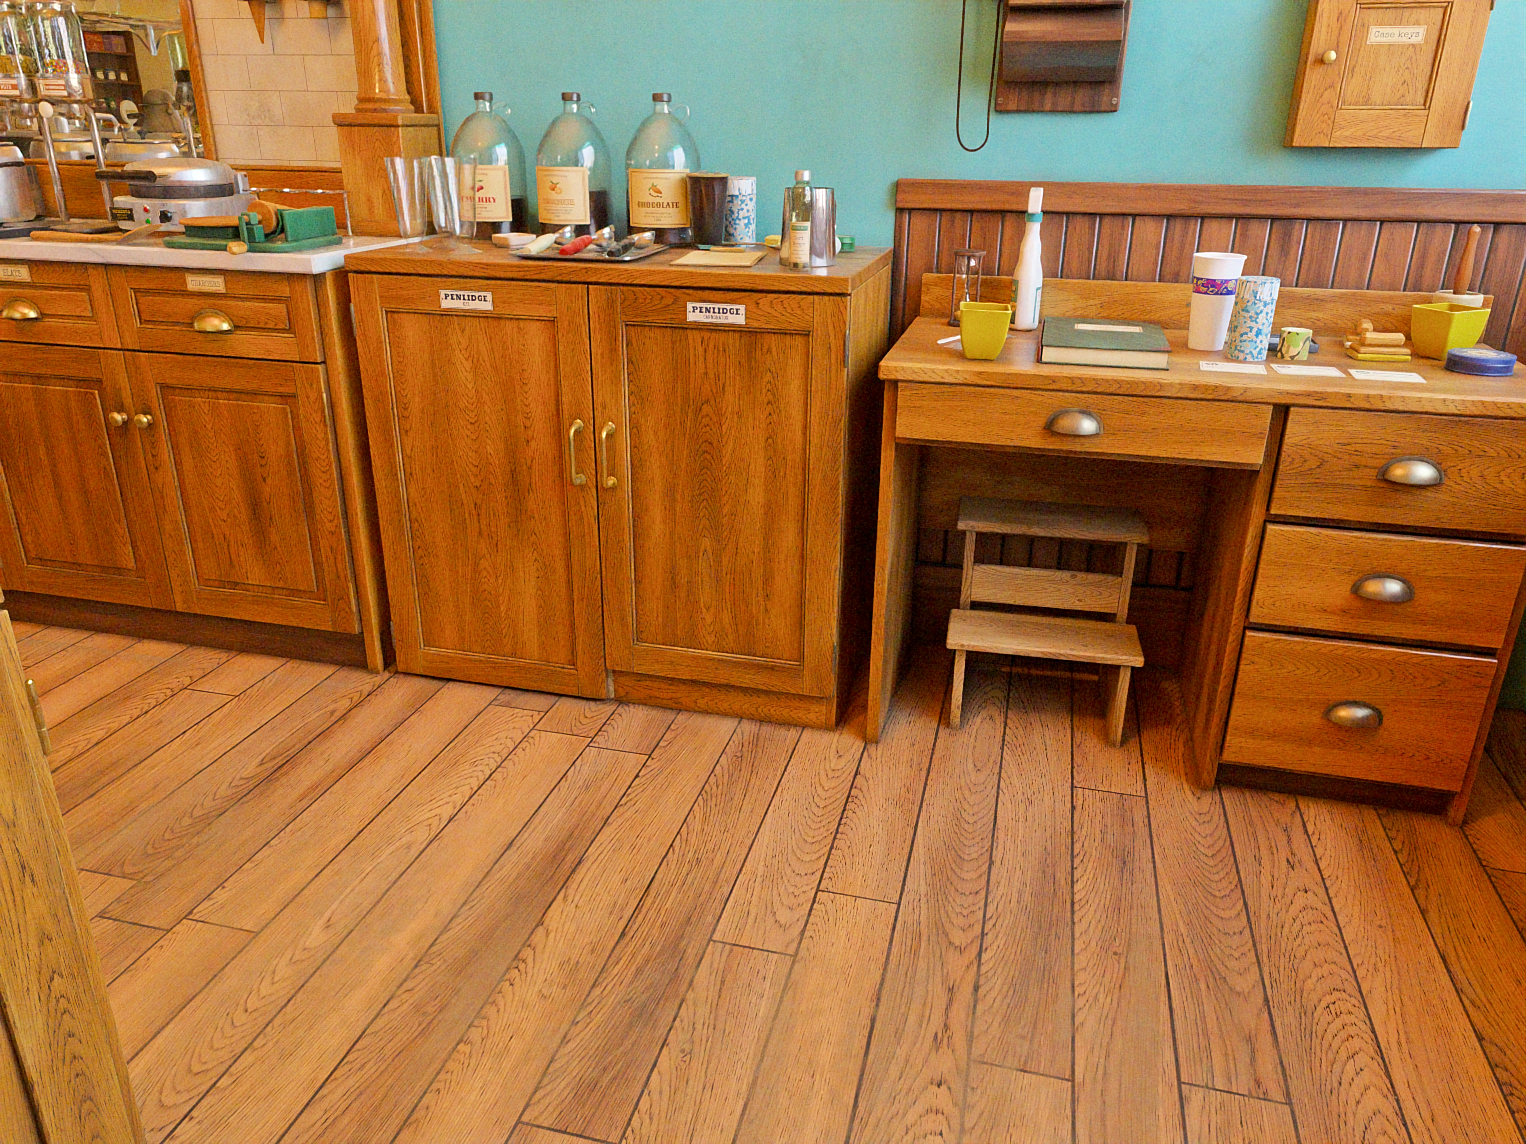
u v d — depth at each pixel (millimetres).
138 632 2682
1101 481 2437
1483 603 1846
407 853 1910
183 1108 1418
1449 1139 1394
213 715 2344
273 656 2603
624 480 2194
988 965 1669
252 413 2336
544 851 1919
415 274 2172
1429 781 1976
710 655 2291
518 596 2366
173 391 2373
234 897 1800
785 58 2325
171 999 1592
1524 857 1937
